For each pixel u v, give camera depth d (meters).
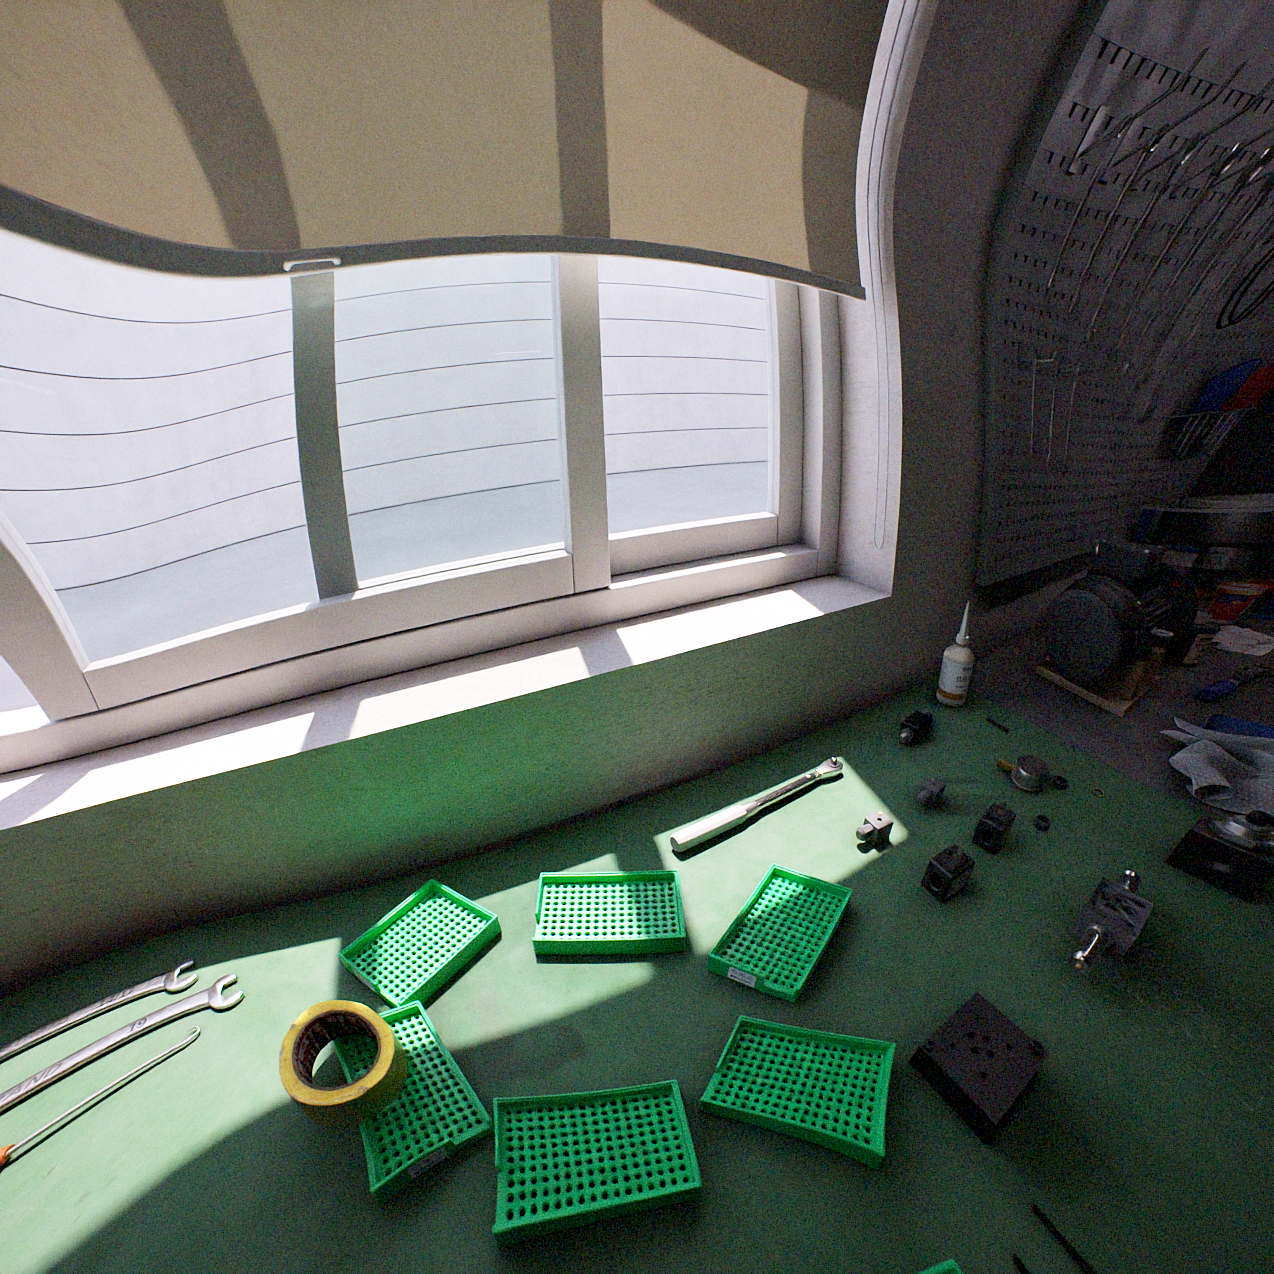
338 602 0.679
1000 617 1.193
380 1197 0.330
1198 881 0.552
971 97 0.665
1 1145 0.399
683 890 0.656
